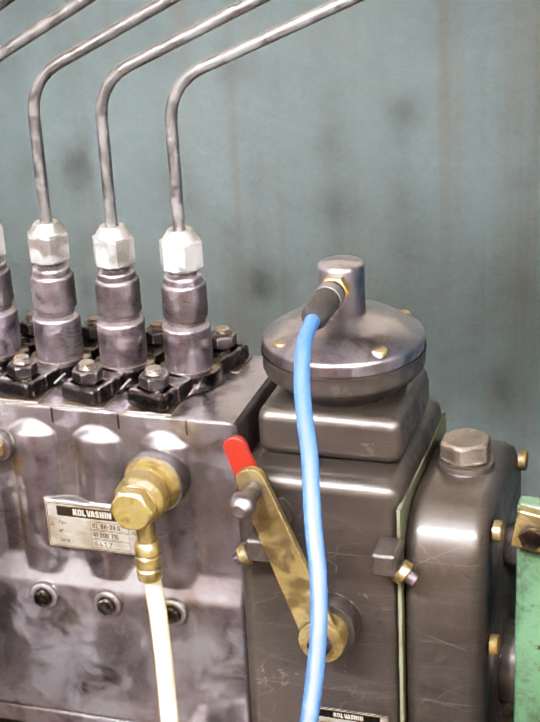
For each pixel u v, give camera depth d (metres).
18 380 0.772
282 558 0.720
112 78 0.726
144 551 0.744
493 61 1.231
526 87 1.231
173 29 1.300
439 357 1.346
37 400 0.771
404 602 0.740
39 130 0.751
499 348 1.326
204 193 1.351
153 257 1.391
